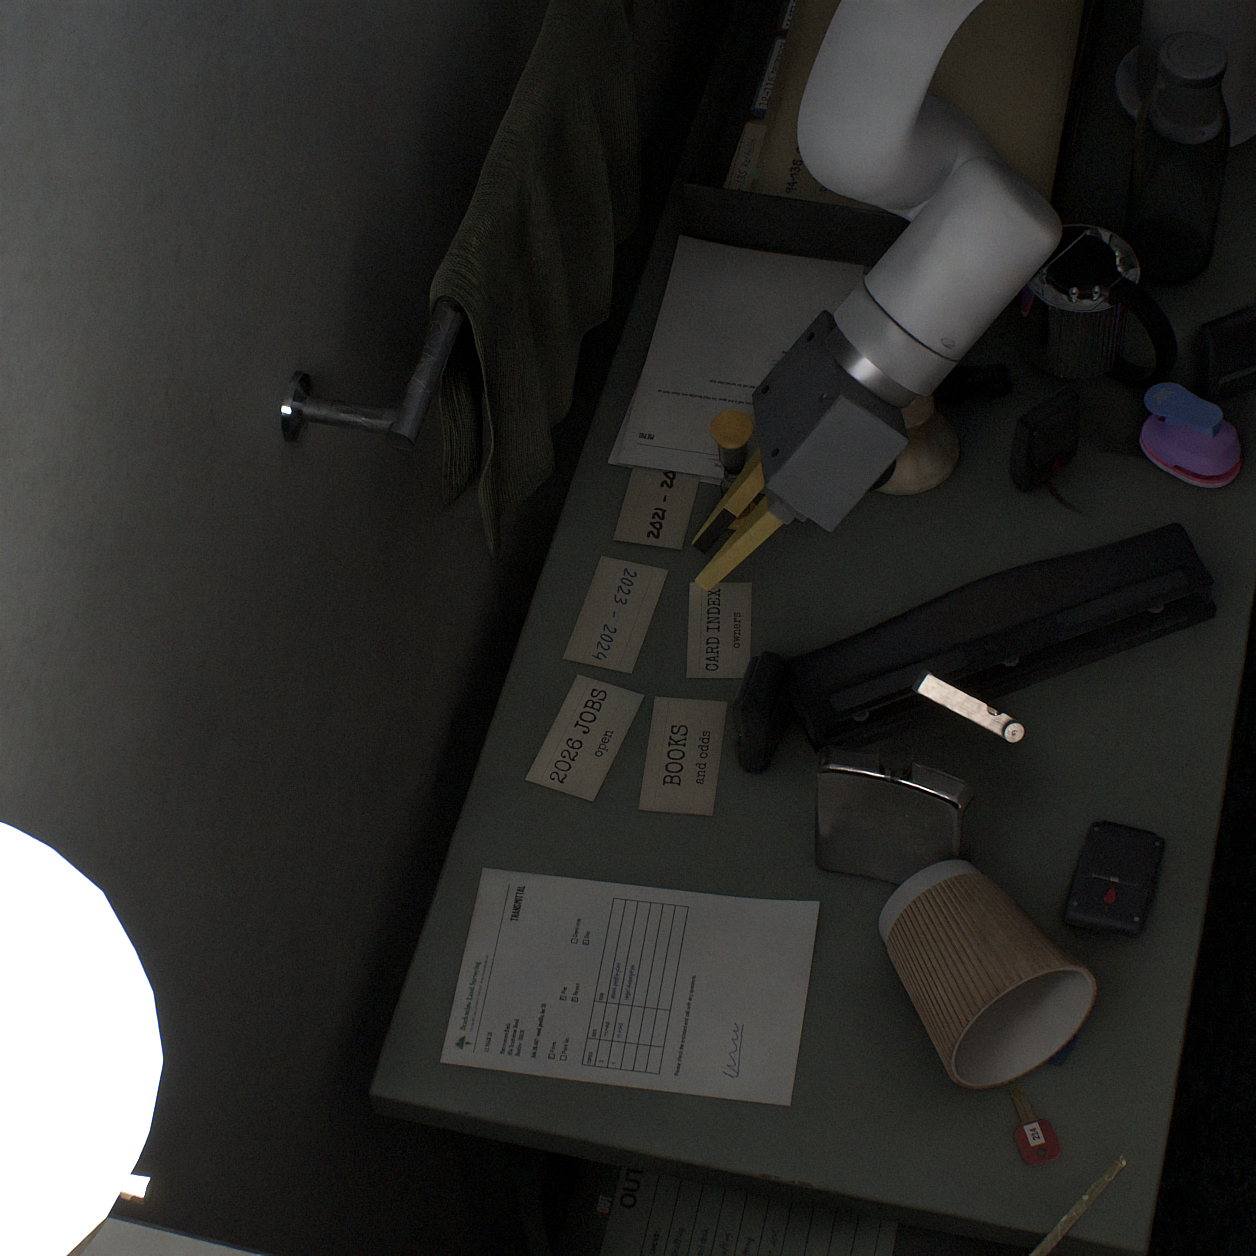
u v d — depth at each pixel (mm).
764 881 1751
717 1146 1642
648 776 1802
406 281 1562
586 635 1871
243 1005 1487
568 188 1607
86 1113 724
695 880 1754
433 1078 1680
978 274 1597
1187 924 1714
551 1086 1672
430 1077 1680
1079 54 2169
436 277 1447
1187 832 1754
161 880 1326
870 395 1630
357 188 1445
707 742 1815
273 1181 1599
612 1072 1676
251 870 1463
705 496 1937
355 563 1559
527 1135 1664
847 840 1713
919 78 1565
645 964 1719
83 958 734
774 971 1711
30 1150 710
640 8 2027
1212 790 1771
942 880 1658
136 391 1190
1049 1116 1641
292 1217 1651
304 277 1386
